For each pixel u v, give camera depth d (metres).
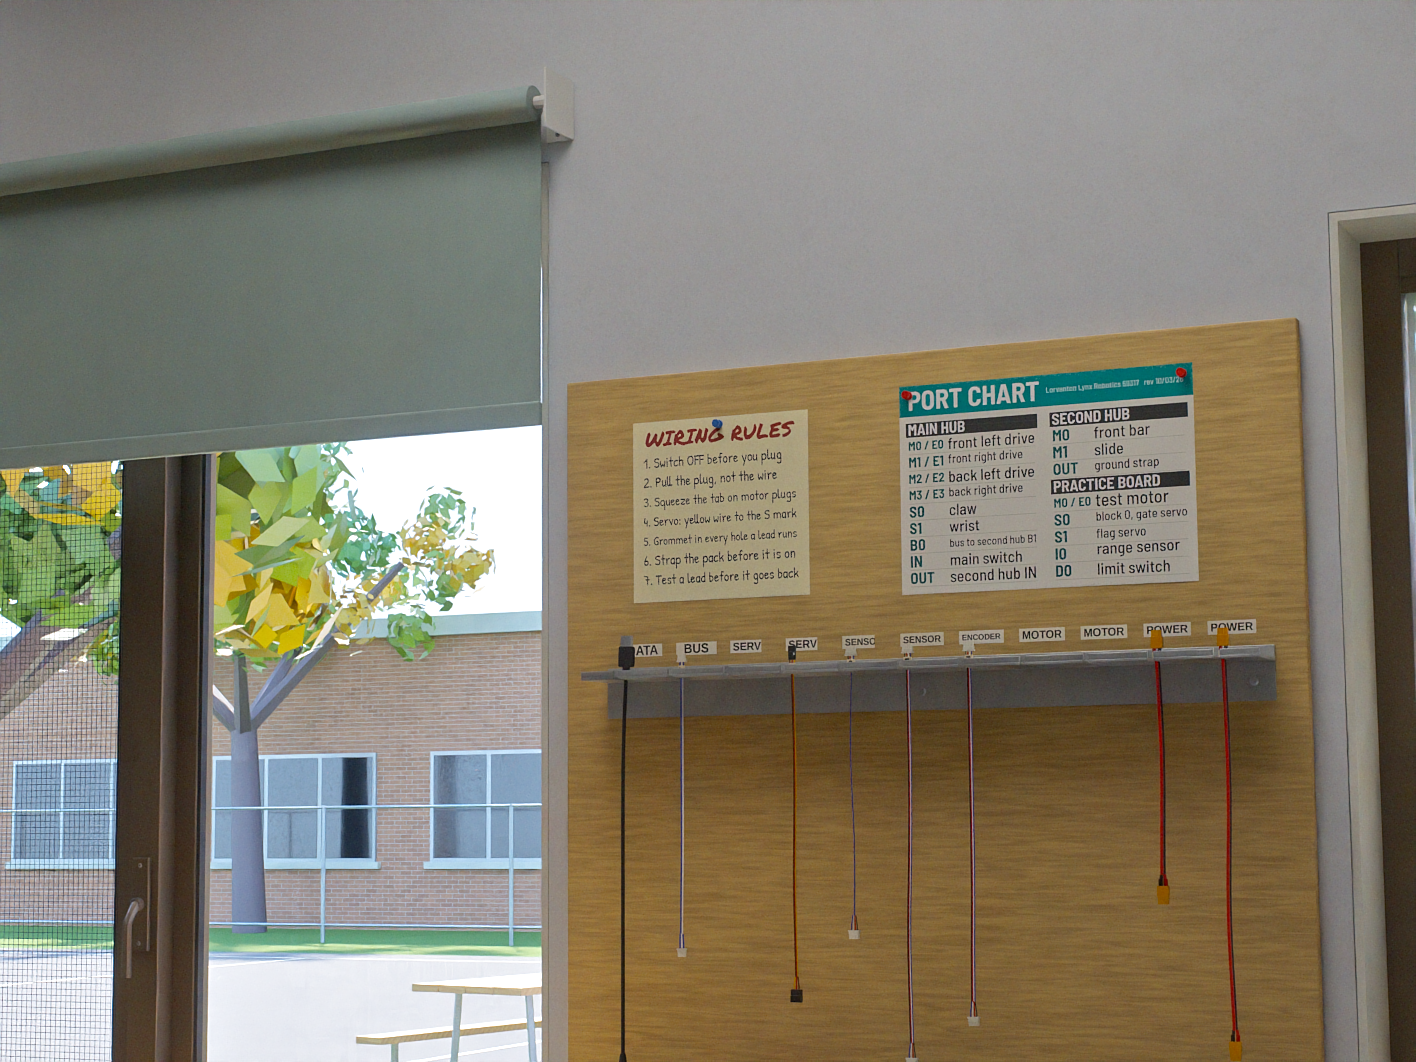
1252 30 2.467
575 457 2.722
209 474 3.122
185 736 3.085
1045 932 2.448
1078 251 2.519
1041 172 2.544
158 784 3.058
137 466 3.120
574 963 2.661
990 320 2.552
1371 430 2.483
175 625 3.101
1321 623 2.380
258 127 2.897
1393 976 2.422
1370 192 2.402
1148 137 2.501
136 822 3.066
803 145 2.660
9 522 3.207
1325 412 2.399
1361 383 2.475
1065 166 2.534
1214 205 2.465
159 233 2.981
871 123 2.630
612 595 2.686
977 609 2.511
